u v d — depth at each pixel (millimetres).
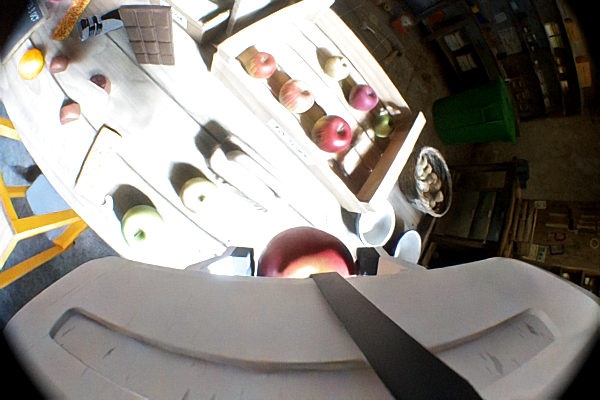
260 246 392
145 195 299
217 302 54
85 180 235
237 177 319
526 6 906
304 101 356
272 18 286
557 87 1271
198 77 330
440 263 1769
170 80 307
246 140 377
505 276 54
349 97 453
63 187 221
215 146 343
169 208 318
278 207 350
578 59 712
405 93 1812
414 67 1921
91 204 251
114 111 264
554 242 1041
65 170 223
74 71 209
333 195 450
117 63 254
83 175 233
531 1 765
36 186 457
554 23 711
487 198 1453
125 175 281
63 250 589
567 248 889
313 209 442
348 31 399
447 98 1885
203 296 56
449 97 1865
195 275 67
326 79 443
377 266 104
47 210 491
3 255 145
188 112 329
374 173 490
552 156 1418
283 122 331
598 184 748
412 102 1862
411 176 500
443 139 2064
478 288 52
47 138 197
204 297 55
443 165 548
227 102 357
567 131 1281
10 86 118
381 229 510
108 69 247
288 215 417
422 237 591
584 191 906
